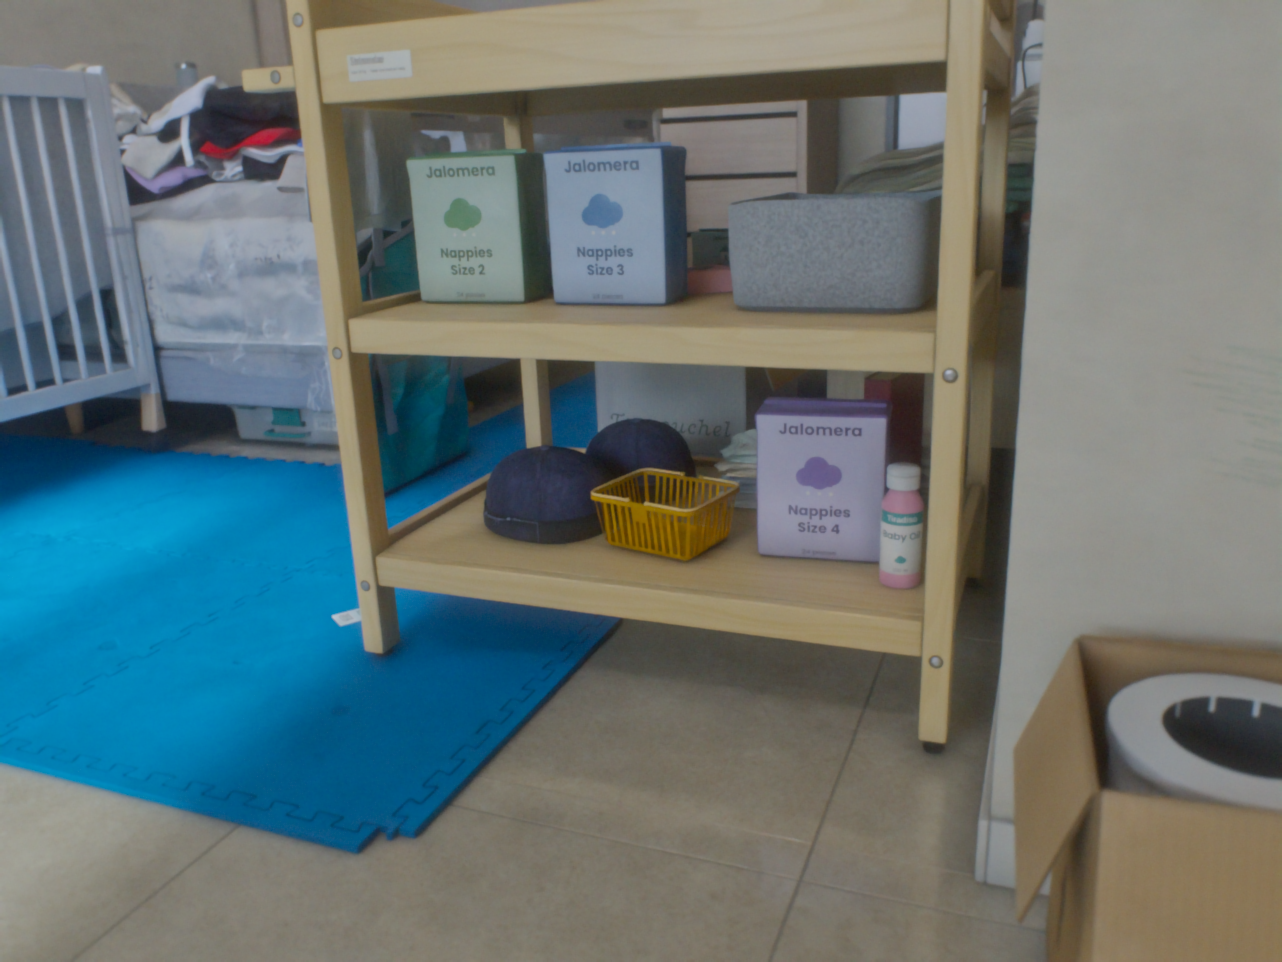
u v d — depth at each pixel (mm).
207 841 1109
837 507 1331
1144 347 825
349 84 1254
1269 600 843
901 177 1817
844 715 1315
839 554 1353
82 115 2432
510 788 1186
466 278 1436
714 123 4674
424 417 2360
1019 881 723
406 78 1223
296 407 2558
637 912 981
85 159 2449
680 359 1195
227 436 2880
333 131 1300
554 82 1158
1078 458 868
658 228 1316
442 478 2368
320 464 2528
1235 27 744
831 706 1338
